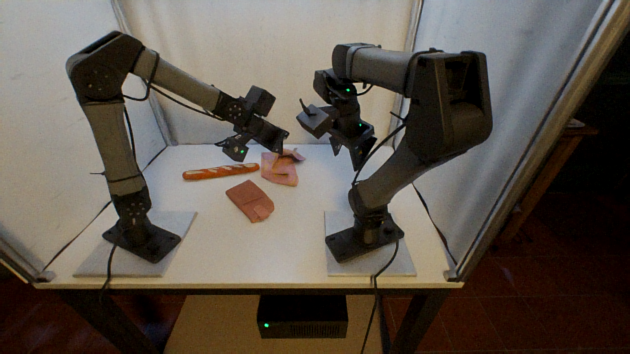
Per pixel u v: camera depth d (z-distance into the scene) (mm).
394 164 390
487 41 460
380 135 993
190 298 1119
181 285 518
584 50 274
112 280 519
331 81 529
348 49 436
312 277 525
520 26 382
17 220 496
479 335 1204
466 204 524
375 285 487
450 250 574
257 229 635
